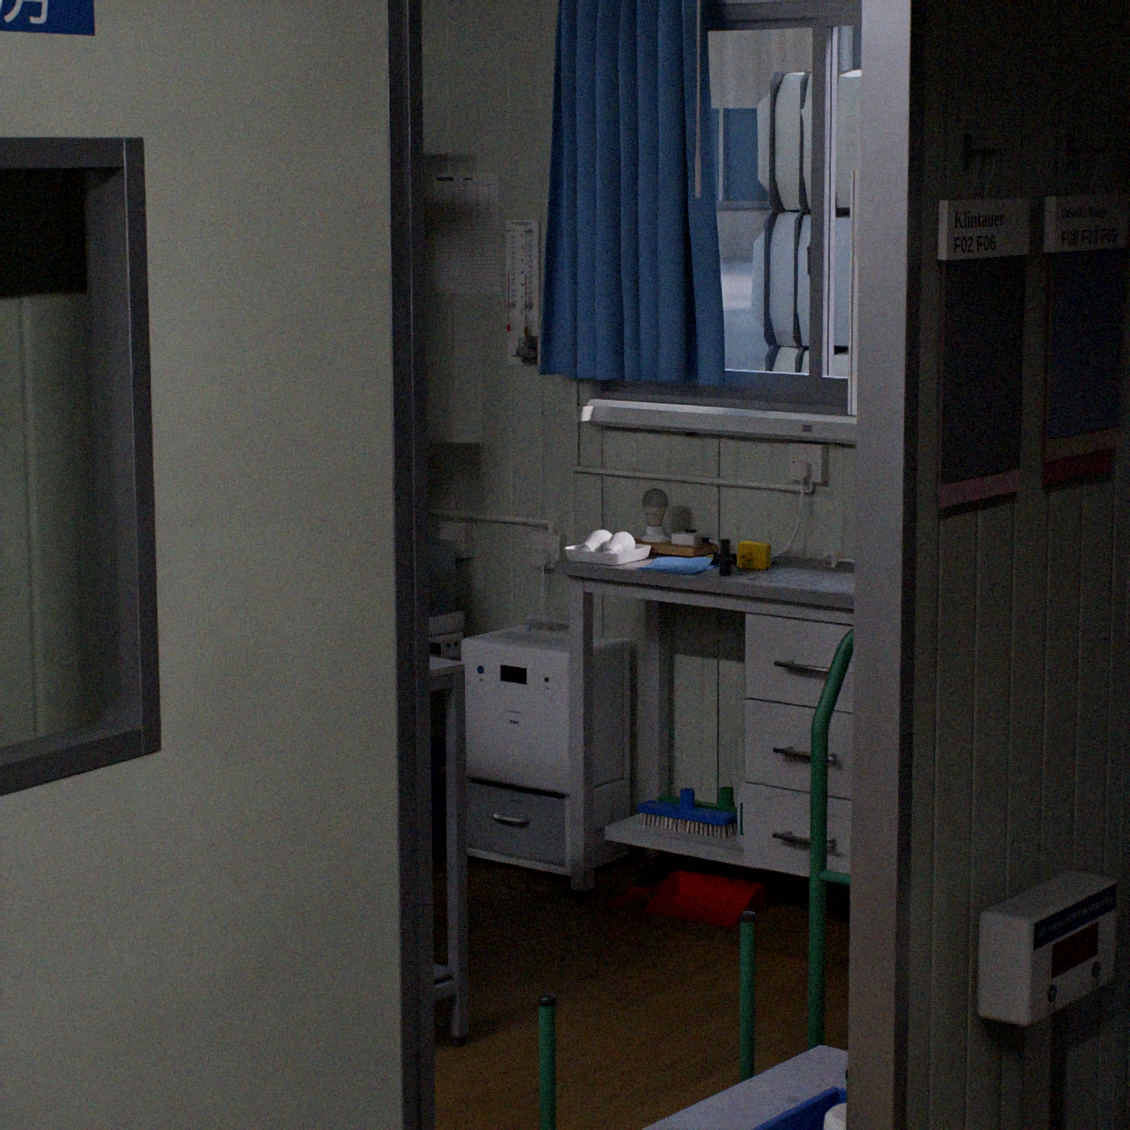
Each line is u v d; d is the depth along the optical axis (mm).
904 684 3181
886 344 3123
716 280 6032
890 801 3201
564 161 6171
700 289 6036
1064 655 3521
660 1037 5191
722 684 6260
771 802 5767
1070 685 3544
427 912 2323
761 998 5427
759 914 6022
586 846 6112
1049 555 3461
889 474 3144
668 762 6388
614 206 6131
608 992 5470
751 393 6102
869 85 3093
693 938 5841
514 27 6389
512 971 5612
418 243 2231
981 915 3312
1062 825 3563
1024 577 3409
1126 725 3694
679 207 6029
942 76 3125
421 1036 2333
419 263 2234
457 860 5079
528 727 6283
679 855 6392
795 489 6045
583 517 6450
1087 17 3404
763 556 5861
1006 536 3360
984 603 3329
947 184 3159
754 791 5791
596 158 6153
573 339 6246
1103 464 3503
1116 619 3637
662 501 6126
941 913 3315
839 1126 3739
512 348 6503
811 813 4307
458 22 6492
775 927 5921
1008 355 3255
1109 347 3469
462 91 6512
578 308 6213
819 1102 3867
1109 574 3607
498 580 6640
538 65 6360
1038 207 3346
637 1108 4808
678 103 5991
